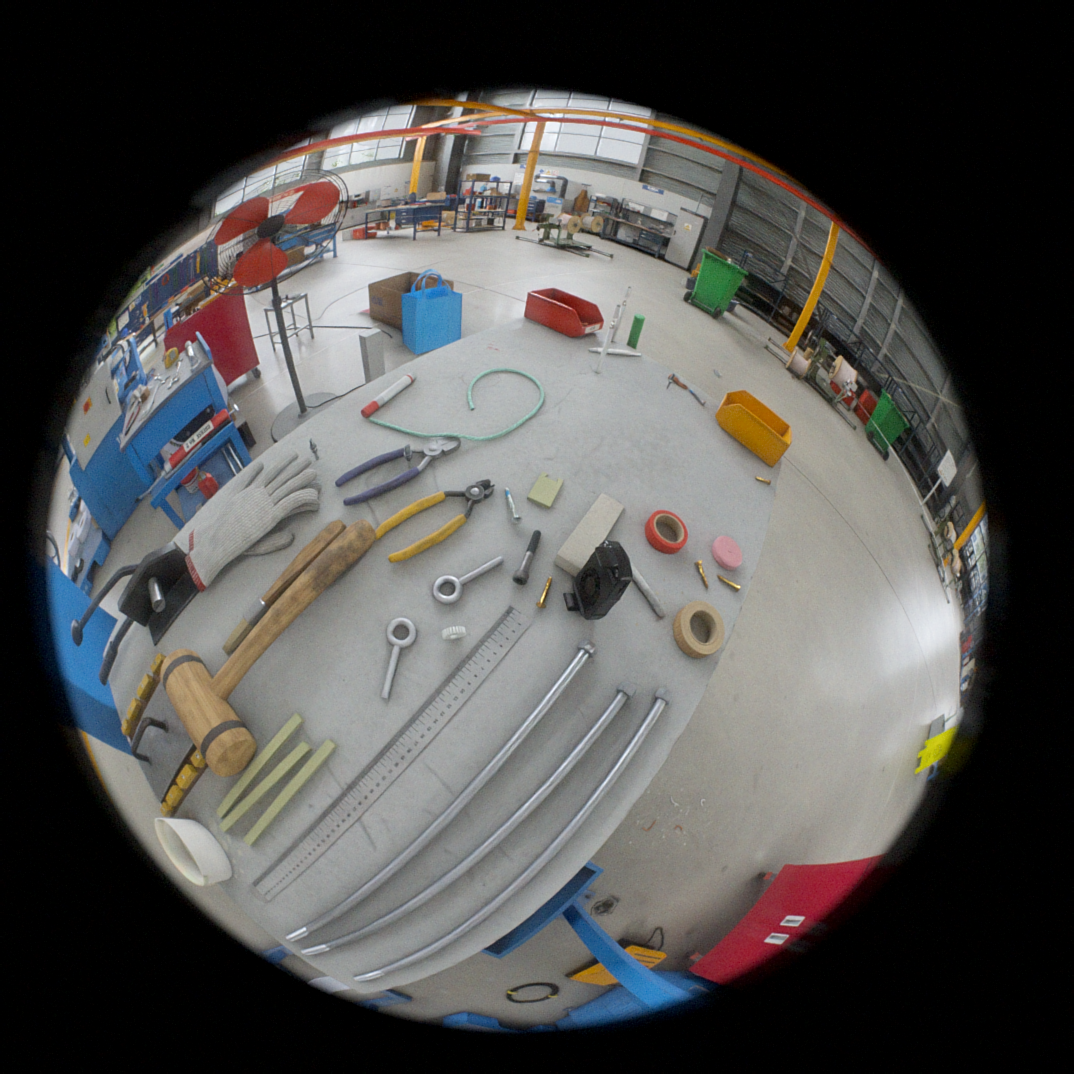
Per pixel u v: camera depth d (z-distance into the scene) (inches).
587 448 20.15
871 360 144.12
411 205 138.25
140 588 9.91
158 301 68.36
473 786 10.95
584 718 13.12
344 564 13.90
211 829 7.17
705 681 14.32
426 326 70.75
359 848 9.27
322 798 10.04
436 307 67.37
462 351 24.07
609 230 240.08
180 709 7.93
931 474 123.13
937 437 100.51
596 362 25.61
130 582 9.31
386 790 10.77
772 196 76.81
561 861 10.08
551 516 17.45
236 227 14.89
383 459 17.46
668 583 16.52
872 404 122.60
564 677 13.31
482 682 13.37
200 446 27.62
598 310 26.82
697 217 161.06
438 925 7.82
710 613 15.12
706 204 149.60
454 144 170.81
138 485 43.91
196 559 12.50
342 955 5.09
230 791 8.65
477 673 13.48
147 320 70.54
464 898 8.80
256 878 6.61
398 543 15.73
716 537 18.40
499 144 171.96
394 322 81.70
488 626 14.48
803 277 145.84
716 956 13.66
